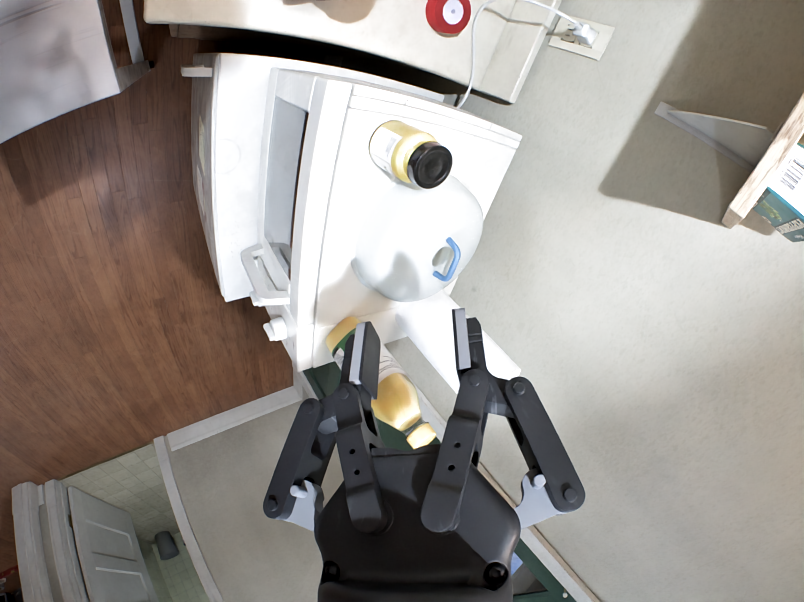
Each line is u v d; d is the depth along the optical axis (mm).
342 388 141
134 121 594
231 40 567
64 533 967
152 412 1475
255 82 322
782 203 181
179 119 701
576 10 333
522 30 389
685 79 283
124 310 1007
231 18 205
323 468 145
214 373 1676
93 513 1319
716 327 386
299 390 2231
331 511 114
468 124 355
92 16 120
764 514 359
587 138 437
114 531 1475
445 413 982
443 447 116
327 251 382
